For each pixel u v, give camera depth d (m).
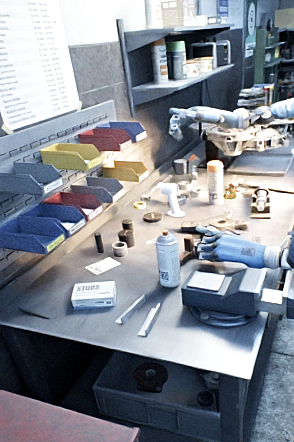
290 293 1.023
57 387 1.692
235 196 1.951
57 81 1.432
